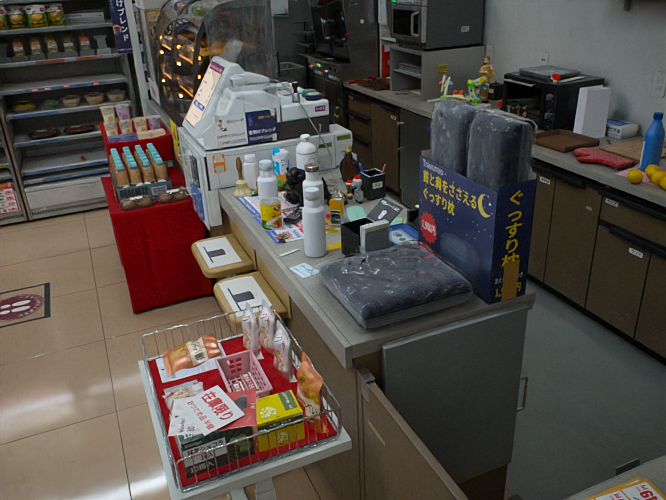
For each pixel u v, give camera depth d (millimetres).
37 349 3006
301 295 1785
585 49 3394
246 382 1699
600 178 2658
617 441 2280
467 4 4008
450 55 4080
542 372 2670
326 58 5252
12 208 4445
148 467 2264
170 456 1370
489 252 1619
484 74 3927
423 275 1679
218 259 2417
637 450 2235
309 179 2095
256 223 2273
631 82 3161
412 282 1645
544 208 3084
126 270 3137
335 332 1587
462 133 1674
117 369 2827
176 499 1384
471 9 4034
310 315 1742
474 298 1675
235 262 2388
